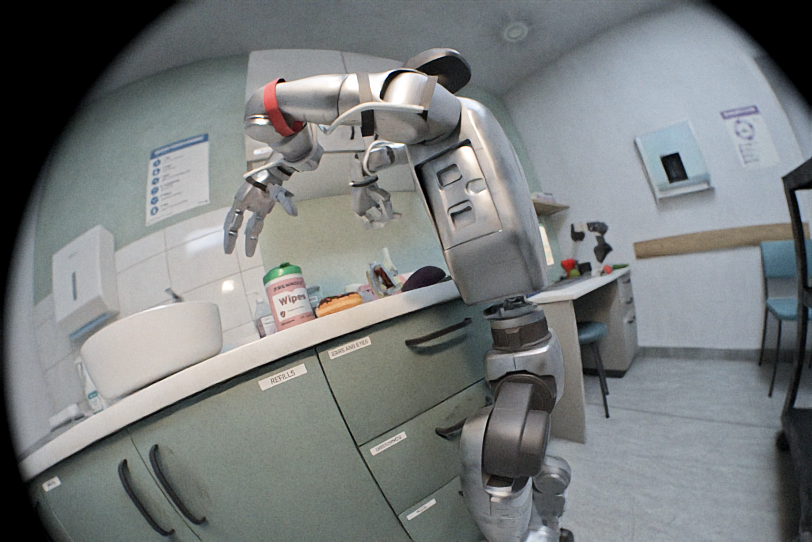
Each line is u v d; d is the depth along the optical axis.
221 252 0.660
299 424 0.370
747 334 0.861
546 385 0.313
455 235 0.271
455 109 0.195
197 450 0.261
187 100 0.373
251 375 0.325
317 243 0.885
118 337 0.193
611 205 1.405
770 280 0.630
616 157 1.189
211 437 0.279
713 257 0.943
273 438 0.343
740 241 0.733
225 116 0.532
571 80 1.052
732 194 0.660
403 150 0.428
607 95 0.947
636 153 1.060
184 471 0.241
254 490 0.313
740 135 0.405
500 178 0.224
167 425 0.232
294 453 0.362
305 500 0.366
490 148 0.214
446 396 0.541
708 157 0.675
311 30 0.499
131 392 0.244
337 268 0.940
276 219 0.777
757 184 0.479
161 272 0.517
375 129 0.203
